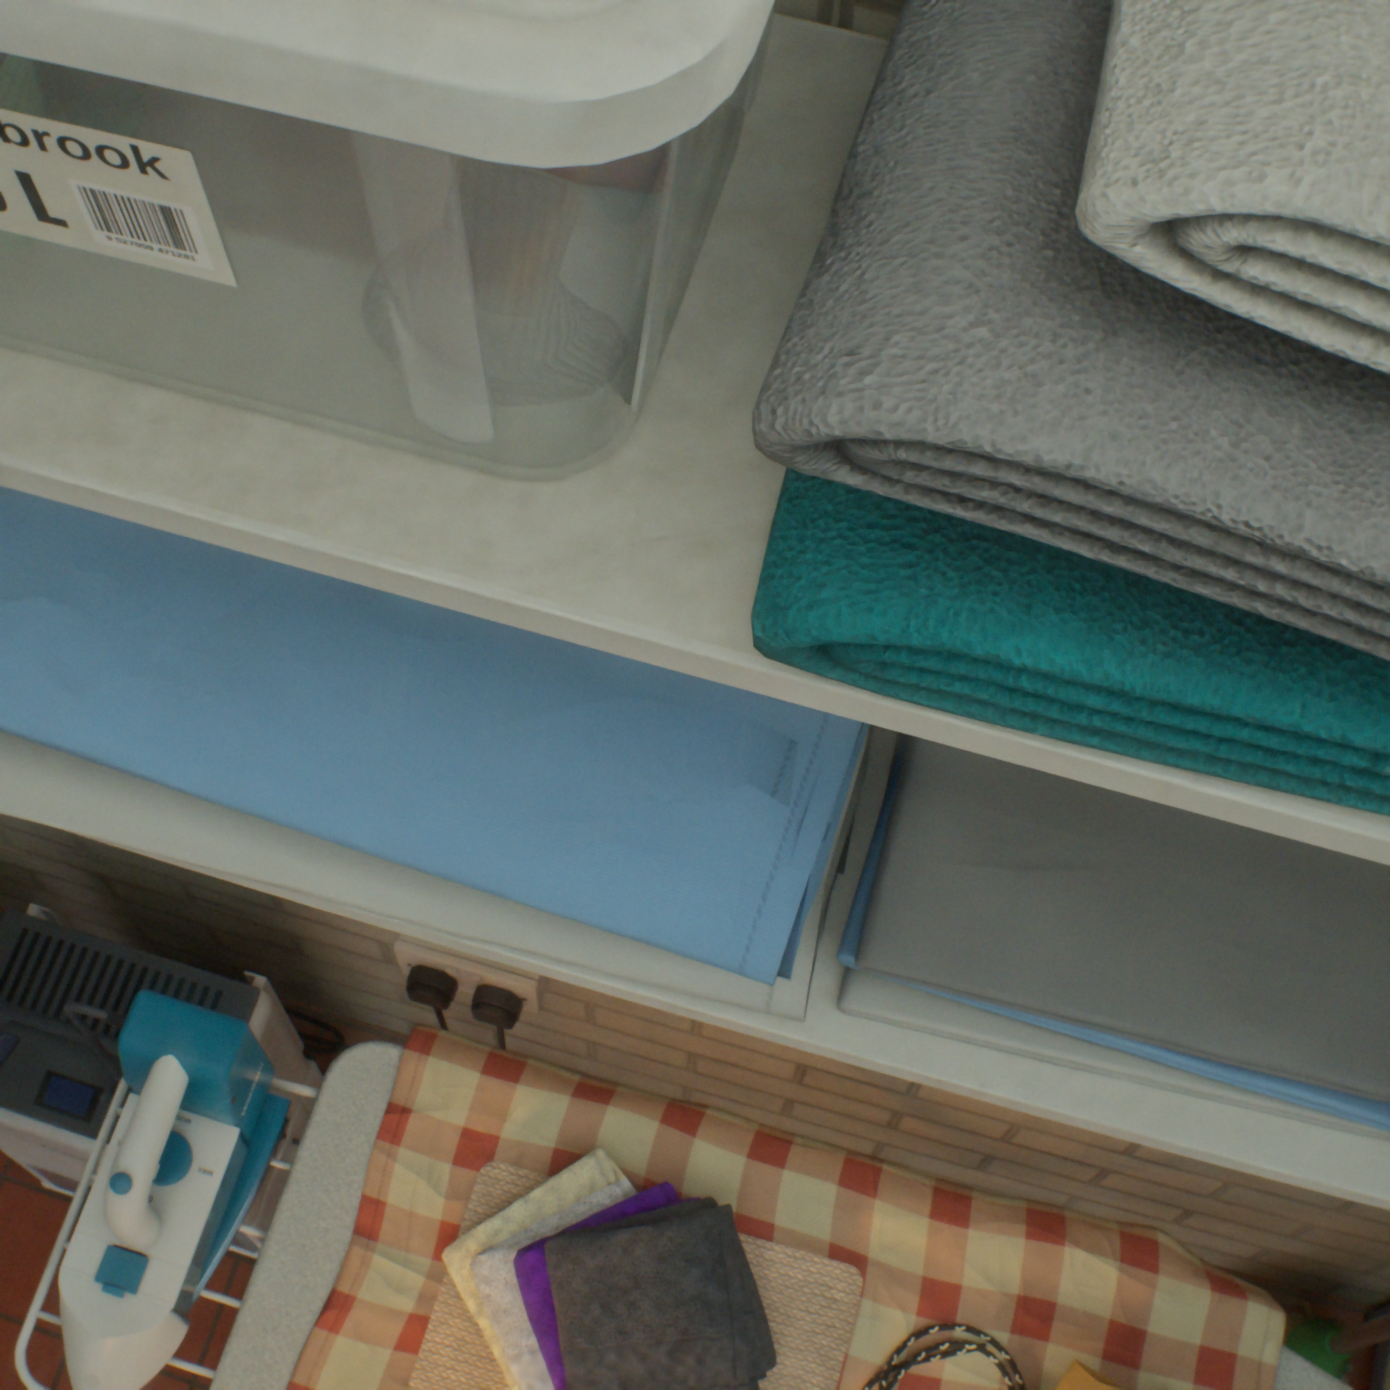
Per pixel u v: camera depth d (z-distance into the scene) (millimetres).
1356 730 539
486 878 868
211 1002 1863
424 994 1901
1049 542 513
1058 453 486
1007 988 886
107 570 913
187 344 650
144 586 909
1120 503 493
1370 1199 911
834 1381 1348
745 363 652
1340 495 484
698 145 551
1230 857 916
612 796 872
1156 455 484
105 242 555
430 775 874
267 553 629
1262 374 492
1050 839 917
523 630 897
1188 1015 880
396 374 641
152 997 1333
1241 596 508
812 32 721
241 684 890
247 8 427
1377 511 483
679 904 858
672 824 868
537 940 930
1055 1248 1393
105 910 2253
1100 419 486
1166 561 511
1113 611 548
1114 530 502
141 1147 1286
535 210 606
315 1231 1390
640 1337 1301
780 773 880
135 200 528
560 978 959
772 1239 1396
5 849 2146
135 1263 1324
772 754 882
